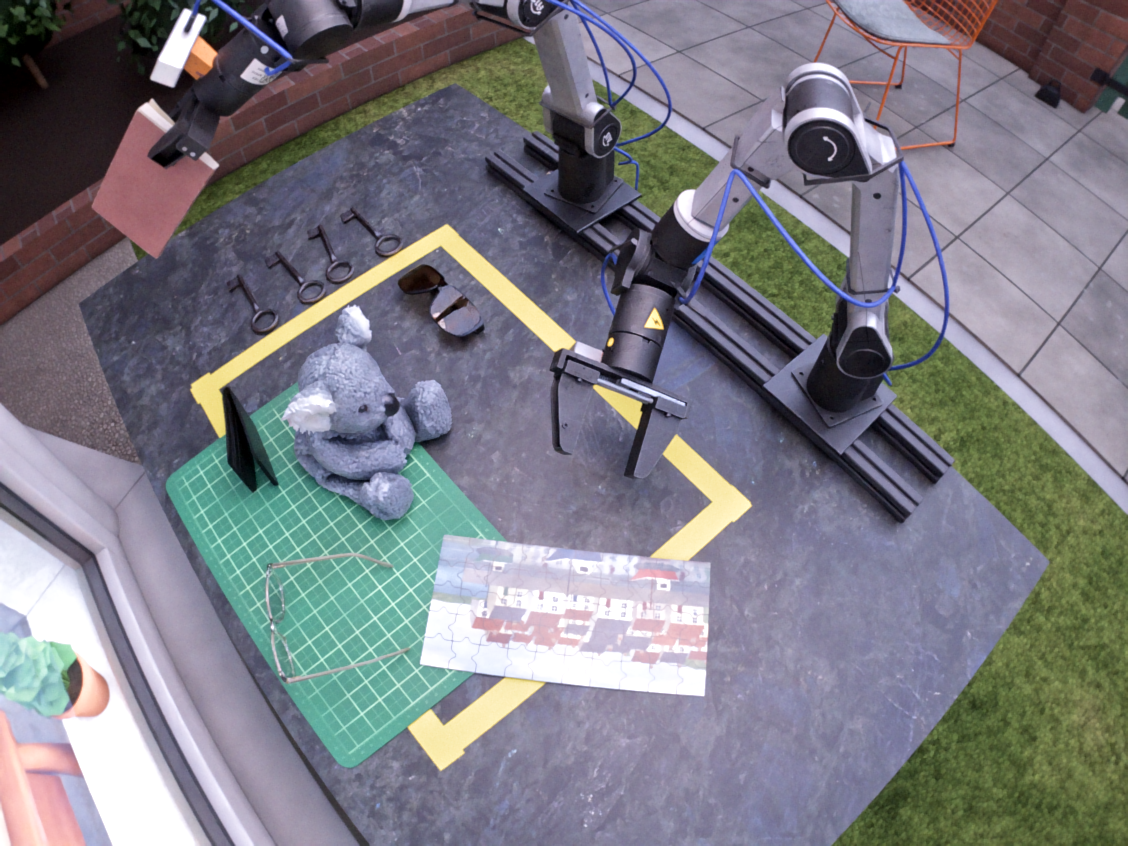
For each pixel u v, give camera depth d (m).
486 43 2.653
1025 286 2.028
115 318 0.990
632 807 0.654
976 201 2.237
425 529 0.810
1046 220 2.210
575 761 0.680
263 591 0.767
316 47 0.529
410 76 2.543
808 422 0.843
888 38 1.941
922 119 2.492
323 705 0.702
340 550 0.795
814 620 0.753
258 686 0.876
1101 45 2.411
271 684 0.714
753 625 0.752
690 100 2.481
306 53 0.529
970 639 0.732
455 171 1.136
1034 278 2.049
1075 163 2.424
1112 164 2.446
